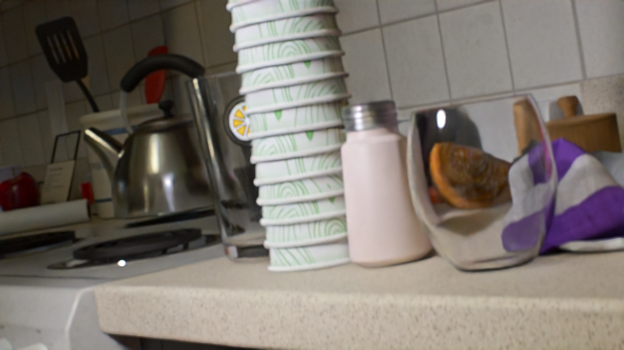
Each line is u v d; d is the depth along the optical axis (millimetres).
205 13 1965
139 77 1699
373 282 764
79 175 2369
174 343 972
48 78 2457
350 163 832
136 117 1922
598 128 1186
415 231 827
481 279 704
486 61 1492
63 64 1893
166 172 1615
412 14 1583
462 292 669
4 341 1086
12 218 1951
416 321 683
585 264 695
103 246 1232
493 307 633
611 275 642
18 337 1069
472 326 648
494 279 696
